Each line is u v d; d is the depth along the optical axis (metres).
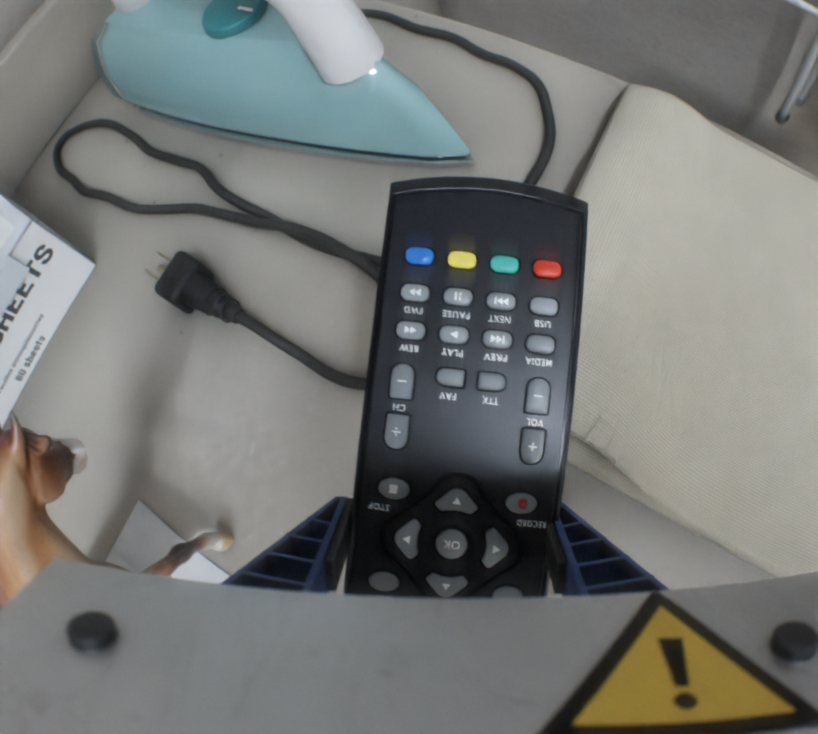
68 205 0.389
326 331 0.326
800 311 0.278
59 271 0.340
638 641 0.058
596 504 0.279
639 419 0.261
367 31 0.276
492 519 0.141
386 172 0.347
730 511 0.252
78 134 0.409
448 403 0.144
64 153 0.407
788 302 0.280
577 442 0.280
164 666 0.054
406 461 0.144
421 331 0.145
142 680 0.051
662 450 0.262
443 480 0.144
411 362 0.146
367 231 0.338
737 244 0.293
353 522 0.144
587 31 0.784
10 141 0.378
